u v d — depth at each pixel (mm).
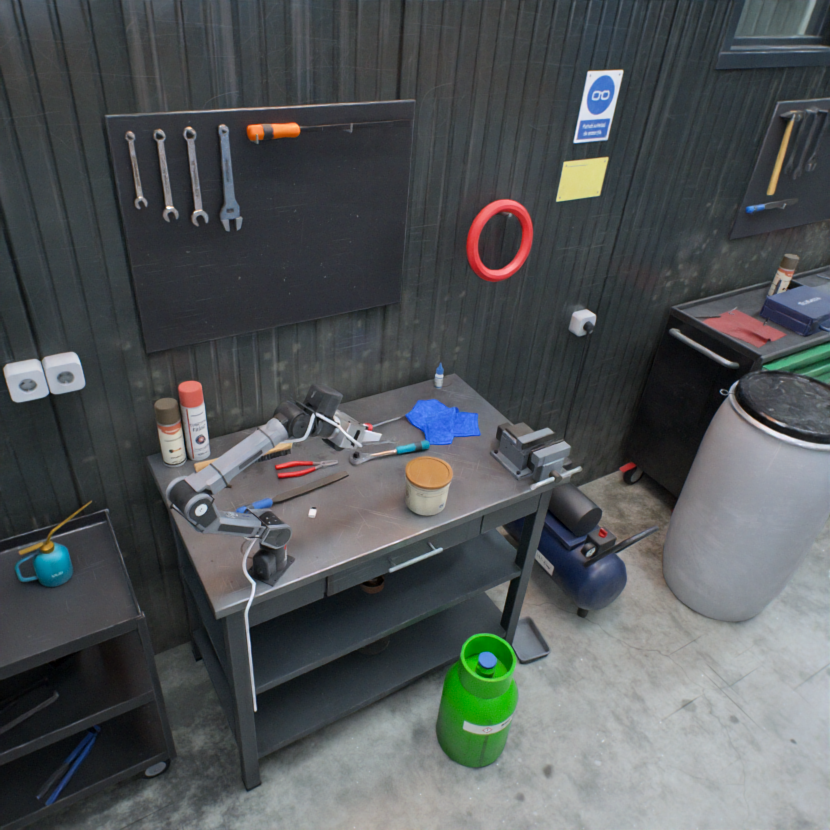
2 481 1840
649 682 2555
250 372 2062
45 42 1383
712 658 2661
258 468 1994
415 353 2371
